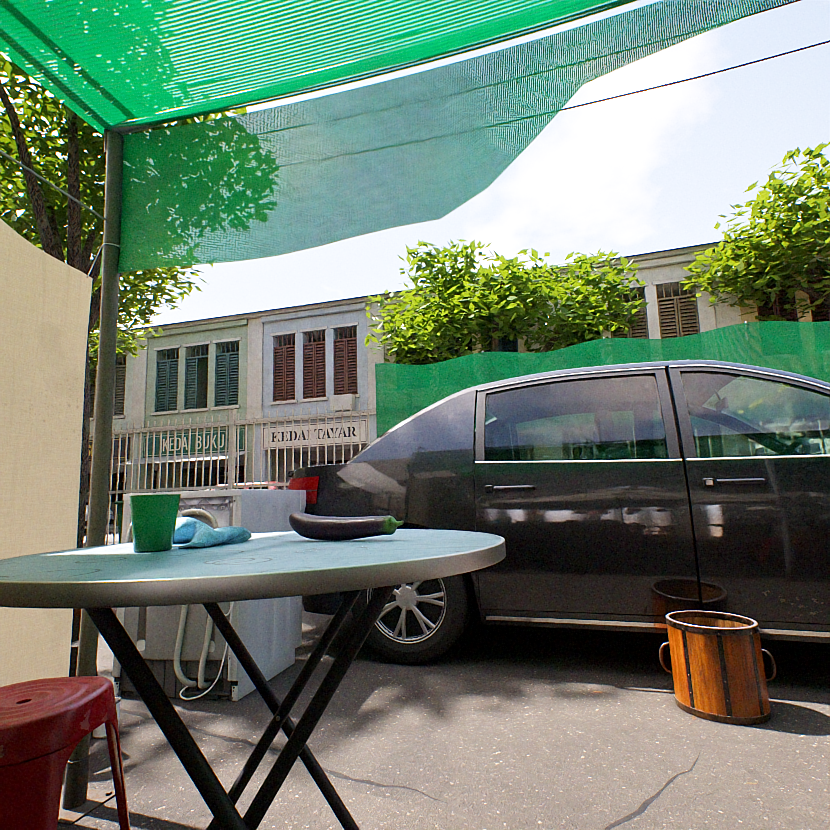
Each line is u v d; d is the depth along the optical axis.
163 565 0.667
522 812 1.438
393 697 2.266
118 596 0.538
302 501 2.971
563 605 2.505
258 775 1.676
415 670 2.605
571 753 1.747
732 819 1.404
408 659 2.678
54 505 1.564
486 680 2.438
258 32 1.471
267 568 0.593
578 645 2.959
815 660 2.664
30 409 1.509
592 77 1.444
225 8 1.410
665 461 2.472
